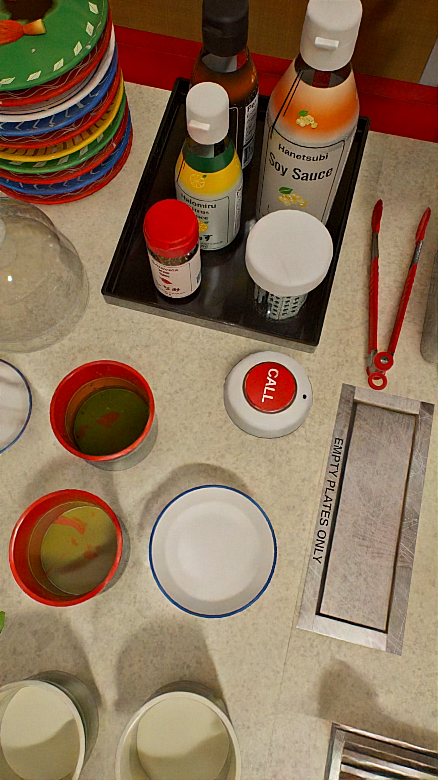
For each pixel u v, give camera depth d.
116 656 0.441
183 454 0.487
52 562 0.439
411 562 0.460
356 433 0.495
